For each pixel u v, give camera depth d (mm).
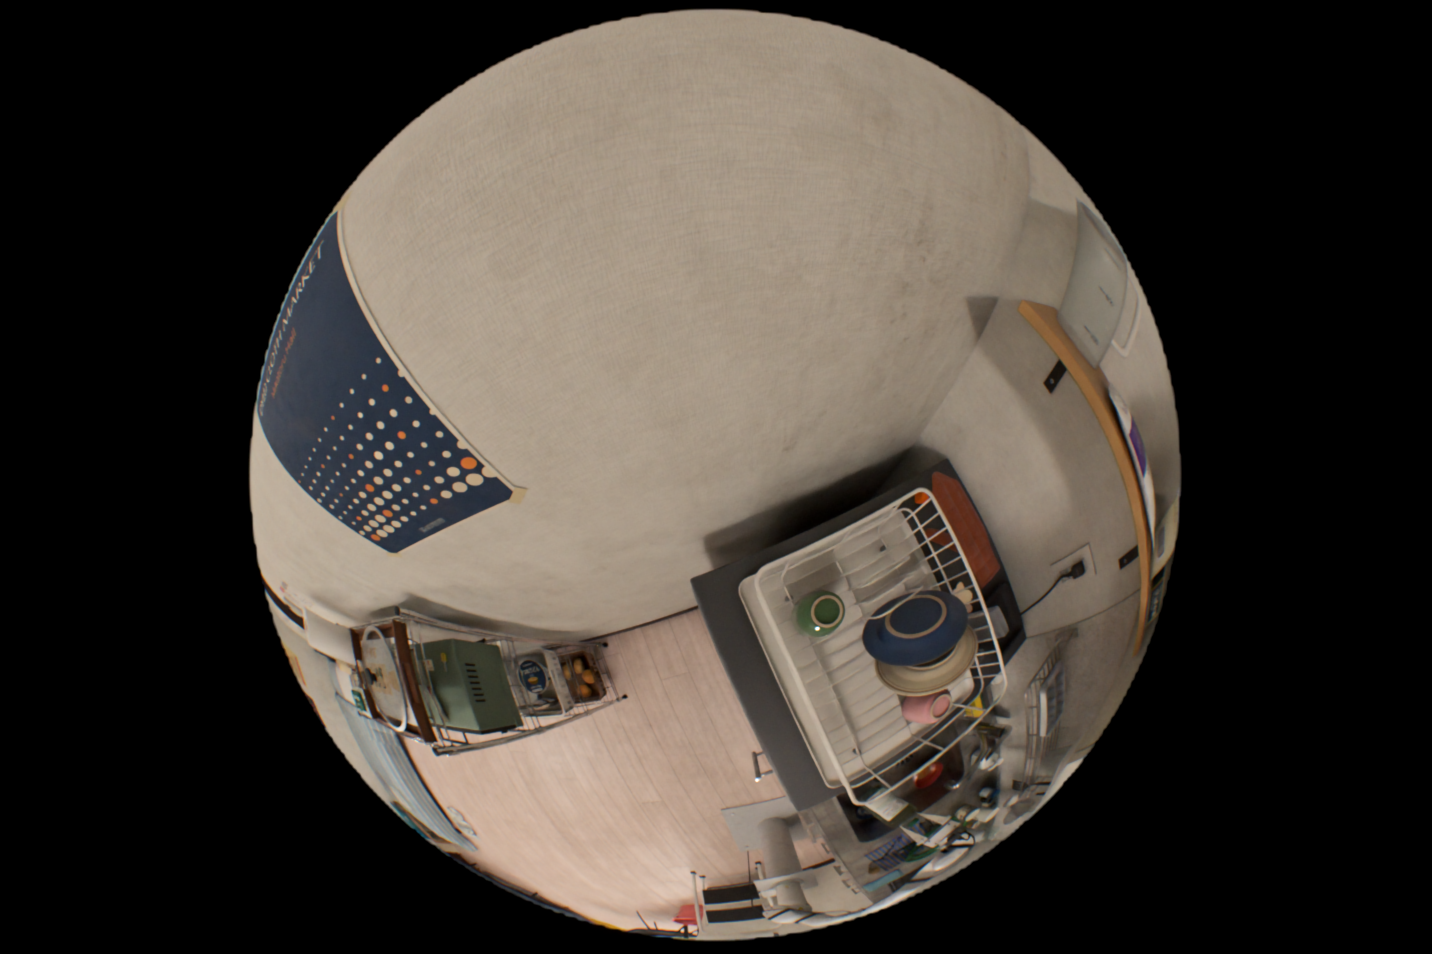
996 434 431
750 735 1170
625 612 1052
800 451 486
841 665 400
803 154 120
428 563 337
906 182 138
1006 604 393
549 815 774
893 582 454
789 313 253
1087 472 214
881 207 165
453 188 61
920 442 675
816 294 241
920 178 131
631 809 906
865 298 259
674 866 612
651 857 659
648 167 112
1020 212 128
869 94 54
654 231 155
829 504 815
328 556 172
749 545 838
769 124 96
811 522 899
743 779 1032
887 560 473
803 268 213
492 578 460
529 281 147
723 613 458
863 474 722
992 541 464
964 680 342
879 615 363
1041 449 322
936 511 509
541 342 189
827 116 86
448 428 199
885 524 503
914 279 247
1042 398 292
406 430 172
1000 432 419
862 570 470
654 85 55
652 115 78
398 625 314
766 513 669
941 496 514
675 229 158
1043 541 339
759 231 175
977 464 505
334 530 163
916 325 316
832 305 257
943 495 515
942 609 318
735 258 191
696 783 1026
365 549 230
